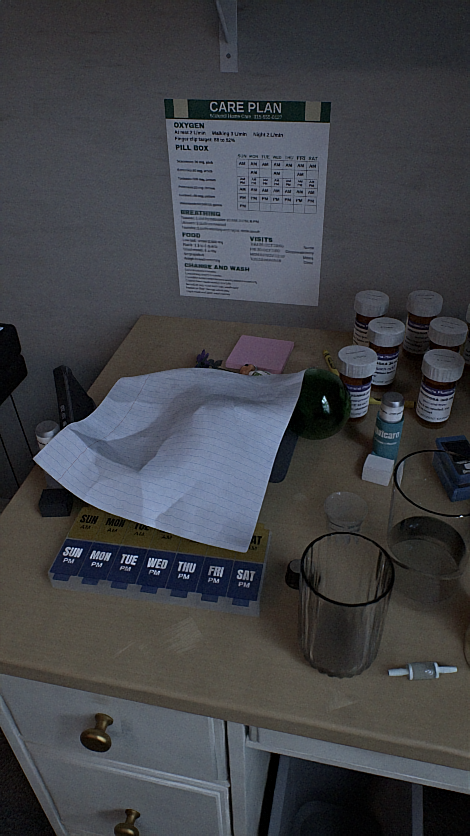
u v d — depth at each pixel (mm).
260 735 529
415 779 529
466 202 796
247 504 573
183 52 763
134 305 998
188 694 466
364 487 639
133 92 803
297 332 898
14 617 524
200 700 464
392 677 473
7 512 622
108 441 630
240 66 758
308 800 1076
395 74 728
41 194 917
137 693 476
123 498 571
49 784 709
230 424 607
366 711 453
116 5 748
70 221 933
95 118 834
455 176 781
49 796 757
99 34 771
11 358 821
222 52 751
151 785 646
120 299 997
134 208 899
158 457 605
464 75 714
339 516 608
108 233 932
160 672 481
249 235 885
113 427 653
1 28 791
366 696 462
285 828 896
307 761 1003
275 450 607
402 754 445
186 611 525
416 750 437
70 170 885
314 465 668
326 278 900
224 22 708
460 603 525
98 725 564
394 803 953
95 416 654
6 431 1242
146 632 509
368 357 680
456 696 460
